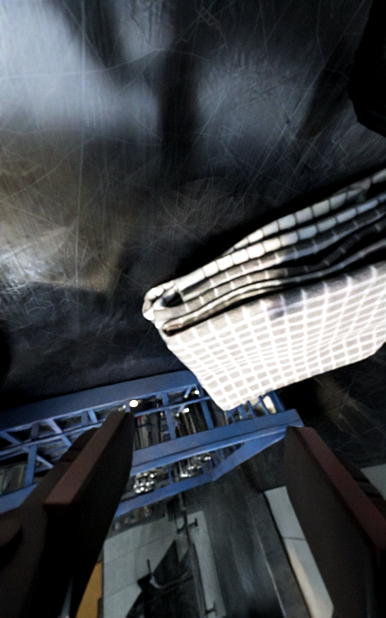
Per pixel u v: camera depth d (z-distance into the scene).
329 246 0.161
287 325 0.172
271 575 0.700
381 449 0.394
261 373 0.234
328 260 0.152
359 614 0.053
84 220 0.148
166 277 0.200
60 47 0.101
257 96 0.126
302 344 0.199
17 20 0.096
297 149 0.150
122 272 0.184
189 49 0.109
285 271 0.159
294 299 0.148
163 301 0.193
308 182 0.168
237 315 0.155
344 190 0.175
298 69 0.124
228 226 0.177
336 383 0.443
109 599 2.784
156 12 0.101
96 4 0.097
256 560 0.768
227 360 0.203
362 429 0.414
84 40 0.101
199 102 0.121
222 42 0.111
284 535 0.734
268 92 0.126
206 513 1.226
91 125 0.117
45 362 0.247
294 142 0.147
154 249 0.176
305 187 0.171
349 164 0.168
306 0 0.111
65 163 0.125
